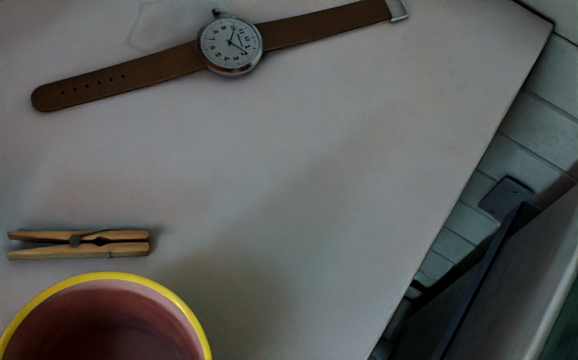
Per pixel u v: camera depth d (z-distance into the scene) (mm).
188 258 449
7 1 493
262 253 456
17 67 478
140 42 495
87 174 460
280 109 491
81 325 393
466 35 529
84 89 476
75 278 336
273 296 448
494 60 525
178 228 455
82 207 452
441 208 481
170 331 385
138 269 443
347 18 518
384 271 462
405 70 513
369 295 455
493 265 702
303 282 453
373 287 458
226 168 472
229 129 482
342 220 470
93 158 464
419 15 530
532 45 533
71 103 471
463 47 526
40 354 376
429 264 973
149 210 457
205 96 488
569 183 685
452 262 937
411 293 1079
